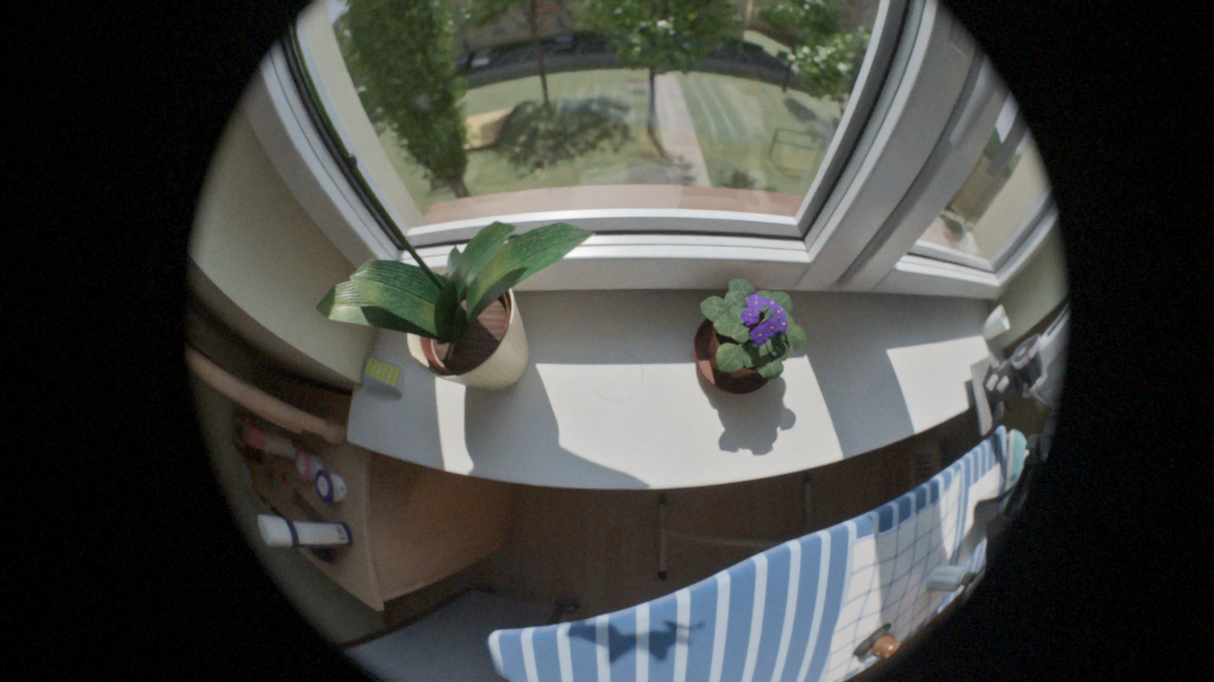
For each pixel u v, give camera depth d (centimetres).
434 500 55.5
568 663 18.5
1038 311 20.3
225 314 14.2
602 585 86.4
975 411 77.2
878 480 97.1
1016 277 29.2
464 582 82.1
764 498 100.7
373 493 36.3
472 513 72.0
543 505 101.5
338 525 26.7
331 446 35.8
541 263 21.8
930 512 22.9
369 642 17.3
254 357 37.6
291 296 22.2
